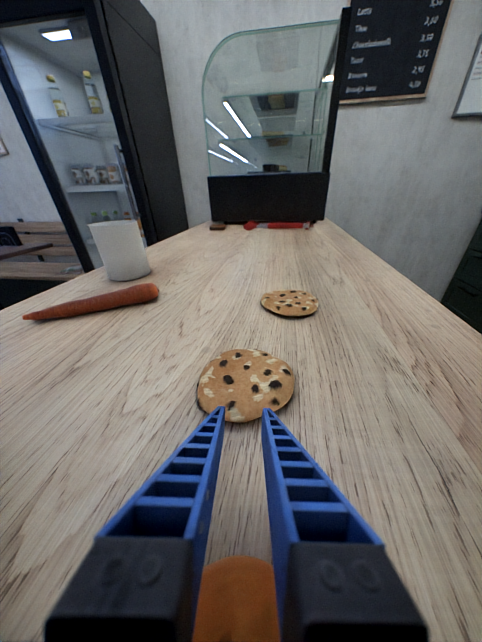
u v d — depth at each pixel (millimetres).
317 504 59
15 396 189
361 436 151
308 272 444
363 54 1243
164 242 739
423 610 89
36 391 193
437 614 88
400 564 100
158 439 153
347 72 1287
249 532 111
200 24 1280
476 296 1568
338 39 711
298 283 395
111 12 966
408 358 218
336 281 398
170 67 1393
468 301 1641
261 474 133
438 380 193
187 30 1299
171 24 1296
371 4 1149
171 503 57
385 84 1291
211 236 812
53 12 913
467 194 1520
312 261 509
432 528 110
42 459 144
